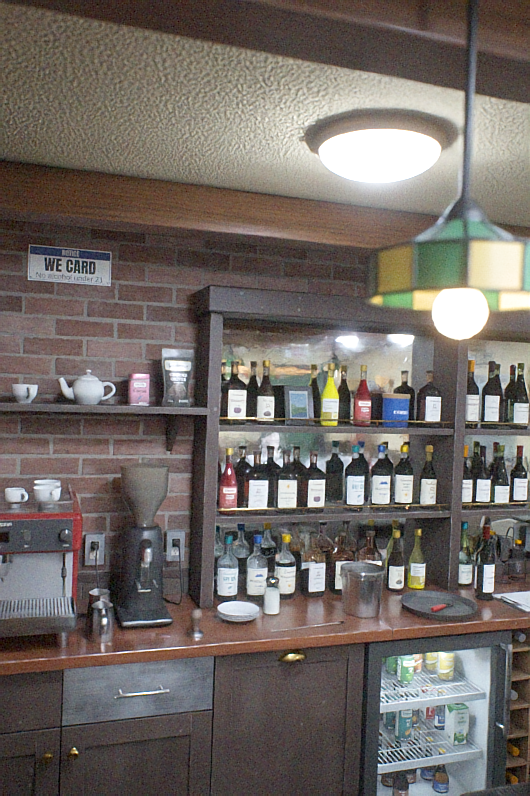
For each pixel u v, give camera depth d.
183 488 2.752
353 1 0.818
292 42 0.874
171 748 2.240
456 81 0.967
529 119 1.419
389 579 2.890
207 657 2.261
